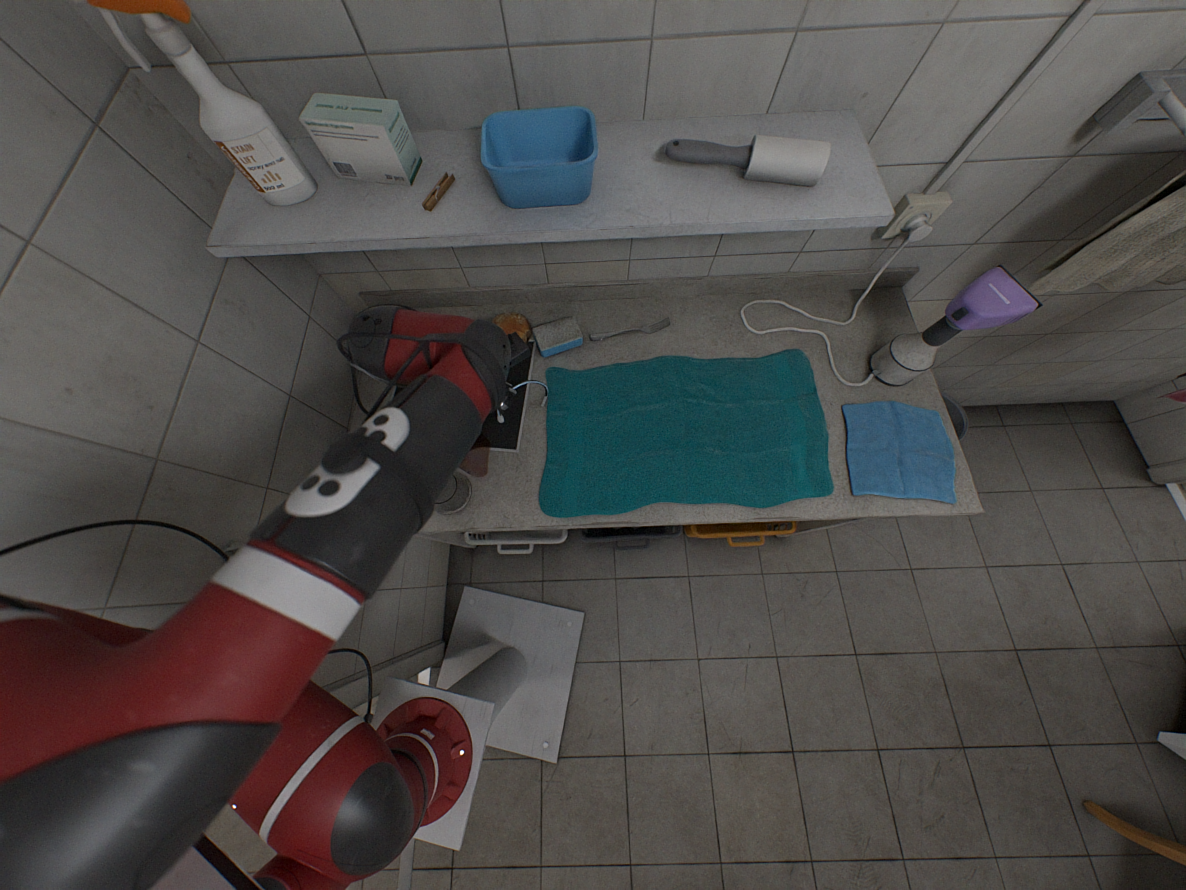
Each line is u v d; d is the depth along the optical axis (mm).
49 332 459
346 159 573
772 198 567
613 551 1658
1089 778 1359
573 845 1339
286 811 439
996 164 723
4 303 424
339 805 450
